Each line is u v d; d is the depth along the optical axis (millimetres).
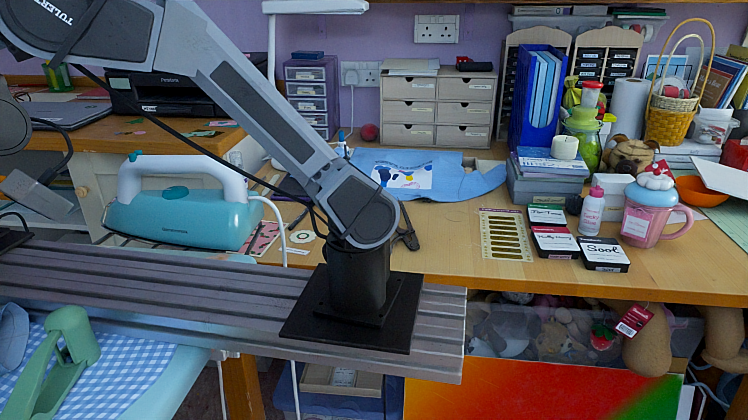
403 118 1515
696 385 1075
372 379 1317
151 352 527
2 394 475
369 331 488
